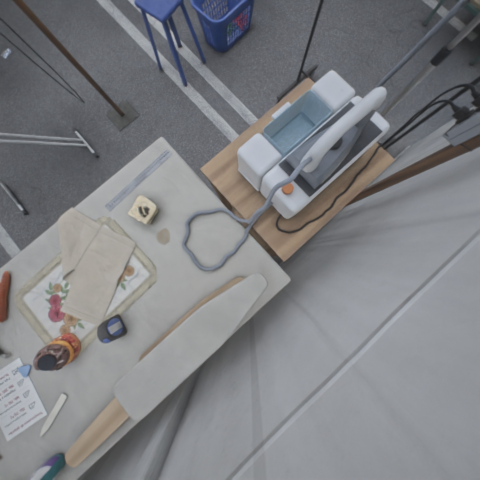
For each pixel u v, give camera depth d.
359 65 1.622
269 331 0.636
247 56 1.649
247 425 0.369
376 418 0.225
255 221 0.581
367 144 0.462
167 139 1.578
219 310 0.441
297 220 0.579
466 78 1.593
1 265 1.487
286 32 1.668
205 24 1.605
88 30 1.703
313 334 0.446
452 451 0.166
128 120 1.595
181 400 0.647
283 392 0.367
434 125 1.553
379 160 0.596
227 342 0.878
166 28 1.251
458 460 0.160
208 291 0.561
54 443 0.524
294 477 0.238
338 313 0.443
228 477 0.309
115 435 0.523
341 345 0.357
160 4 1.195
